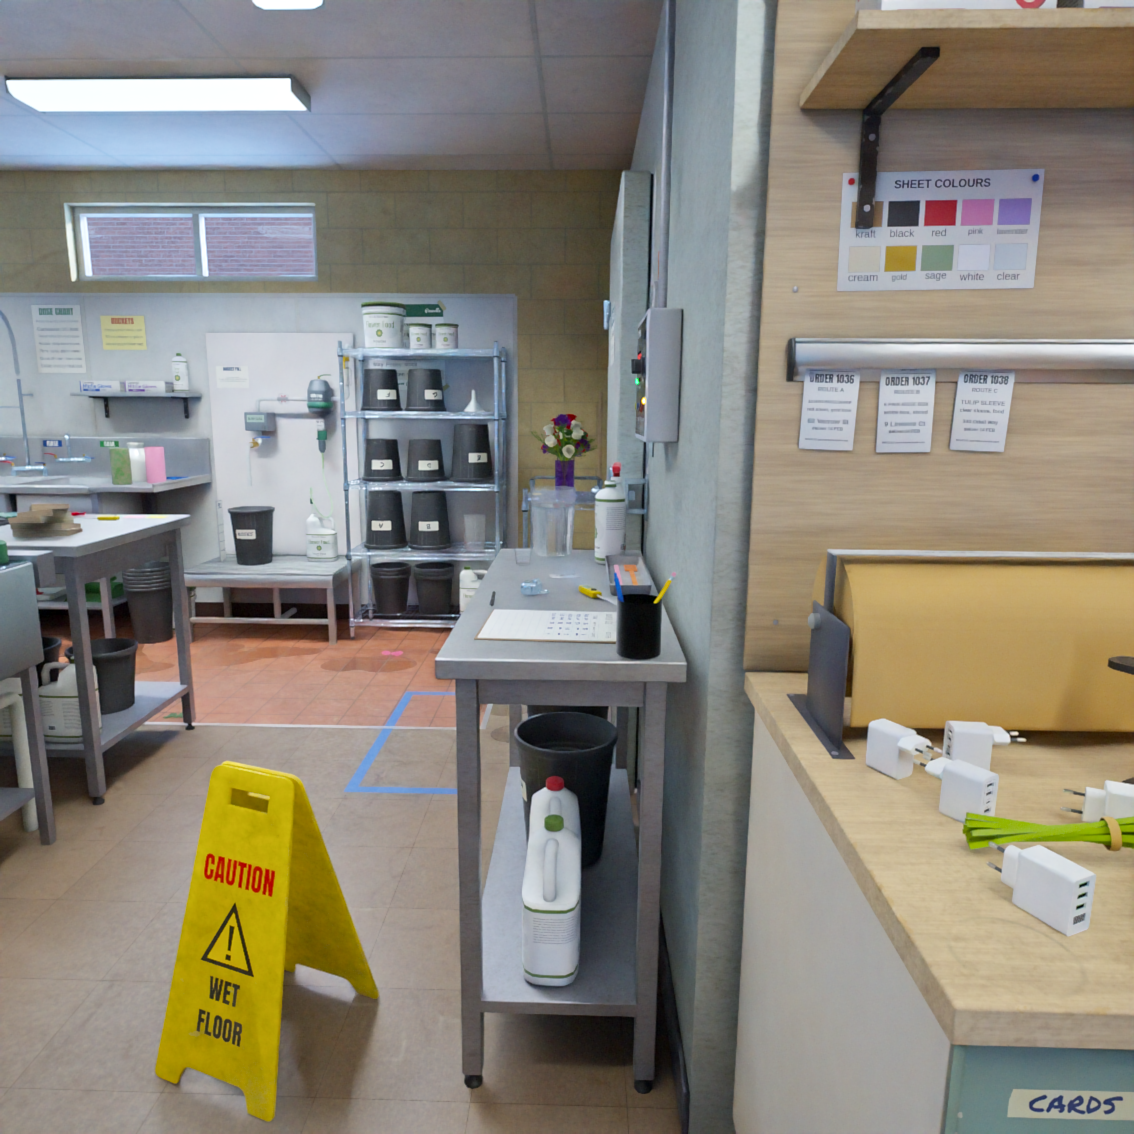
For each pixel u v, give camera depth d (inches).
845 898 33.03
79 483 183.10
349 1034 67.87
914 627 37.65
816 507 48.03
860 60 37.79
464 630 61.75
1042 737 39.99
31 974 74.82
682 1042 62.07
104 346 192.13
